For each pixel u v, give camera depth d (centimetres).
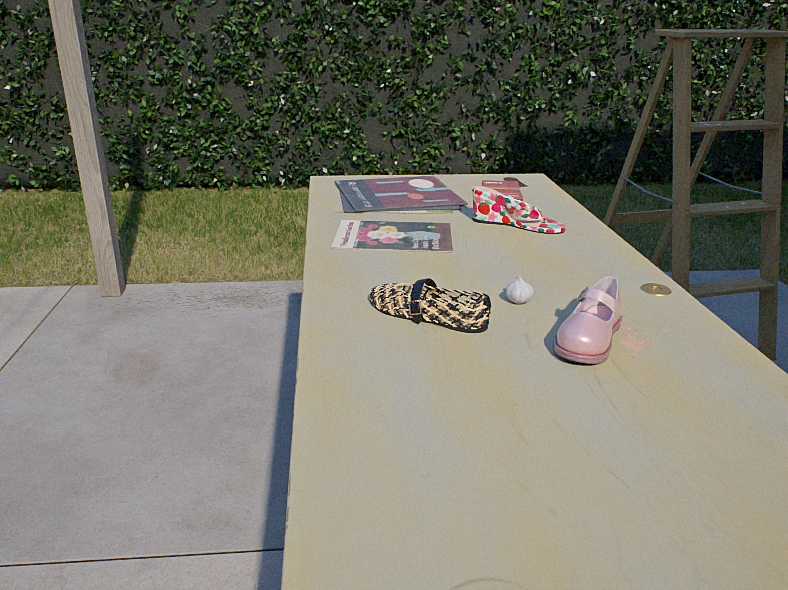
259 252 362.5
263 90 455.4
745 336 280.8
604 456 85.0
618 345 112.2
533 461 83.9
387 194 190.7
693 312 124.3
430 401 96.0
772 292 258.7
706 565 68.9
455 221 172.5
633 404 95.9
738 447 87.1
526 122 480.8
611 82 474.8
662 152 493.8
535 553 70.0
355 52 451.0
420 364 105.5
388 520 74.2
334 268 141.9
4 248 363.5
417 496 77.8
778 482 80.8
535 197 194.0
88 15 427.2
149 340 270.9
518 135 481.7
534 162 492.6
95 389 237.1
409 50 453.6
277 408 227.8
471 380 101.4
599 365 106.0
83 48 269.5
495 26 452.4
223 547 170.5
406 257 148.4
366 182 202.6
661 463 83.9
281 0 434.5
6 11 420.9
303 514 74.8
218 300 306.8
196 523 178.0
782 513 76.0
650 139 494.3
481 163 488.2
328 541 71.2
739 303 311.2
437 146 478.7
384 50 452.1
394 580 66.6
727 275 342.5
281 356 260.3
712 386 100.7
